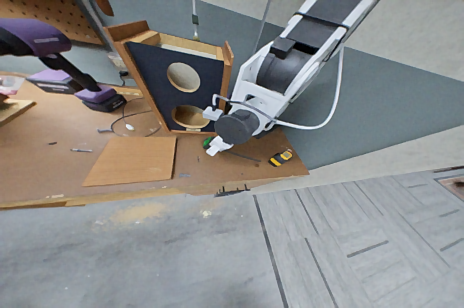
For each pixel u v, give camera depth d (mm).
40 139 311
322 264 902
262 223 997
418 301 877
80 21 357
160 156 336
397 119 250
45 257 660
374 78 281
